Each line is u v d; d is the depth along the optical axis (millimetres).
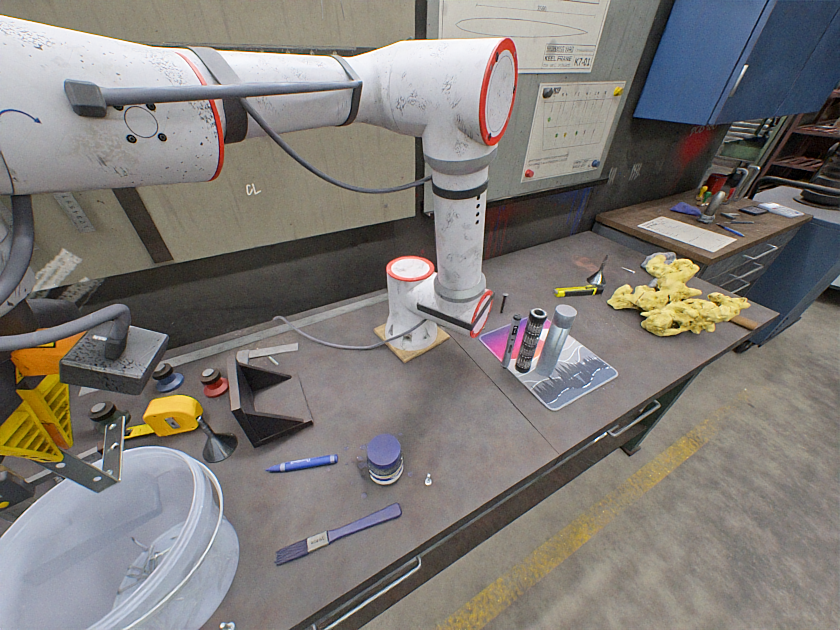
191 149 203
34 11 490
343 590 471
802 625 1055
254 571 488
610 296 1070
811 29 1044
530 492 1180
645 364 828
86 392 749
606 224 1491
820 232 1580
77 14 510
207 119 203
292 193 808
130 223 687
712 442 1566
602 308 1017
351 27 682
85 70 158
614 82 1119
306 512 552
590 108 1132
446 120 419
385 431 674
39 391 238
